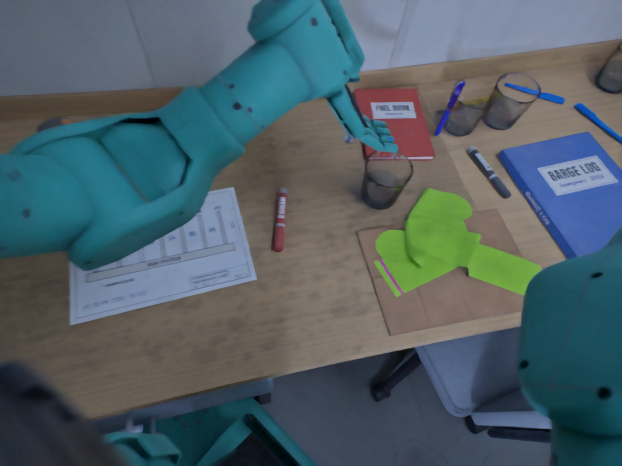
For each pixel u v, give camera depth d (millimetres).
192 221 773
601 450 223
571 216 820
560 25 981
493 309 728
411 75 983
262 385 841
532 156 893
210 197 803
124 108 887
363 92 968
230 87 427
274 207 806
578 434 238
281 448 1057
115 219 389
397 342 690
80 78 824
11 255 342
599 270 297
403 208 828
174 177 435
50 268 710
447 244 780
